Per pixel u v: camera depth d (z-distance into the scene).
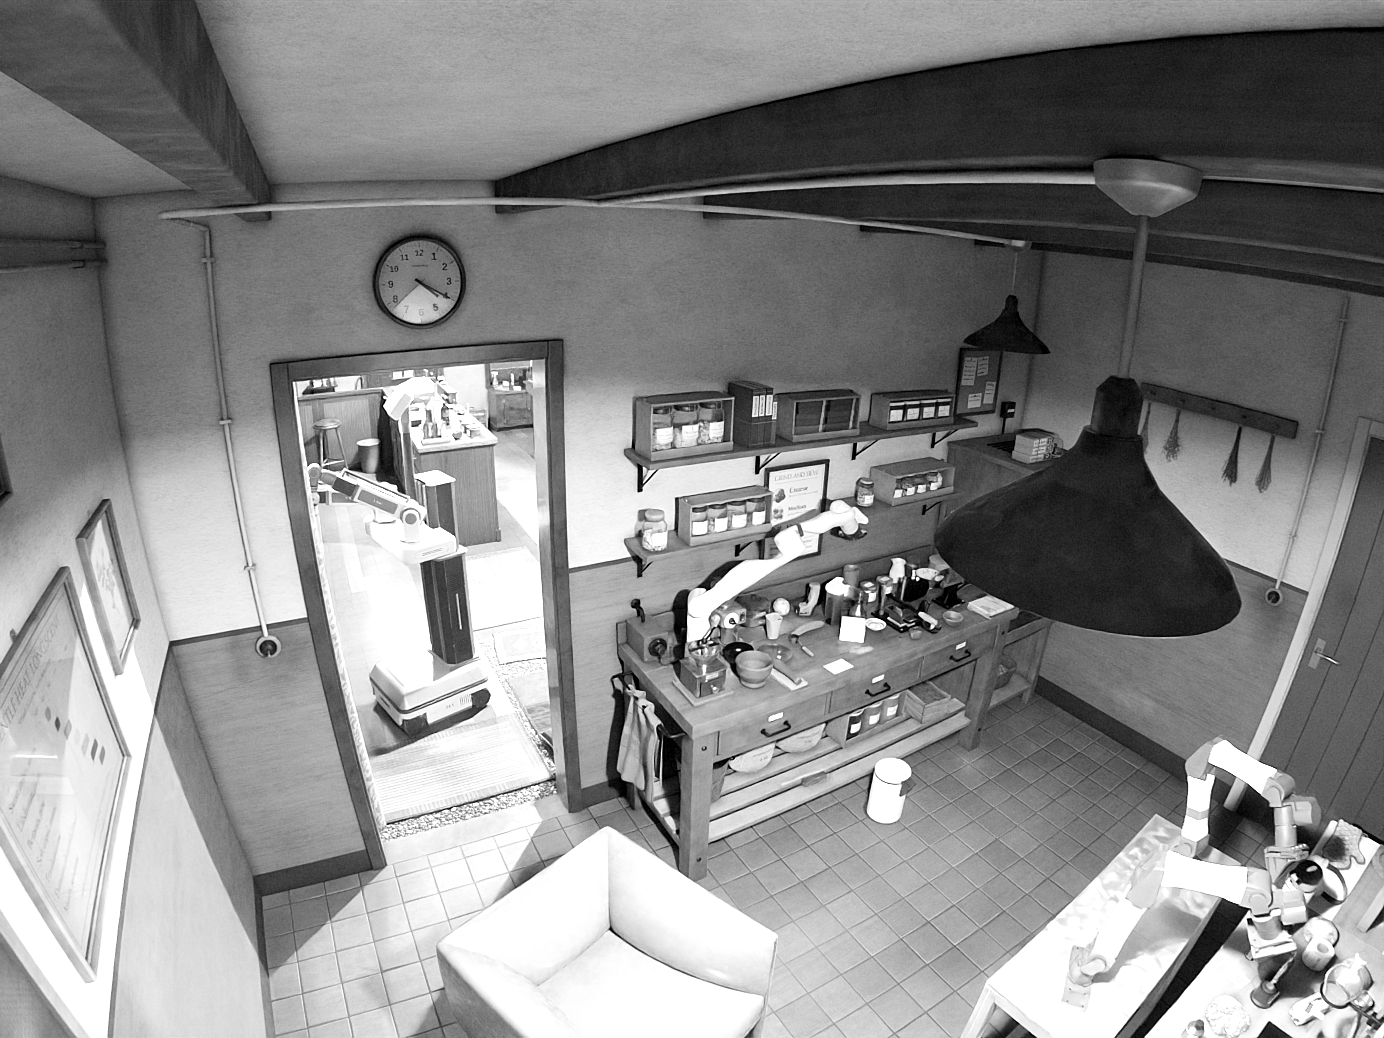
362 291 2.122
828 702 2.908
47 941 0.793
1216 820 3.029
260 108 0.871
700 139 1.137
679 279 2.681
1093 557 0.586
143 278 1.760
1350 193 0.889
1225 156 0.471
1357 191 0.879
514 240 2.323
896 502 3.376
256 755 2.357
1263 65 0.423
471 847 2.945
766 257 2.843
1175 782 3.334
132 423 1.859
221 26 0.513
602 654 3.026
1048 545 0.611
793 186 1.006
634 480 2.852
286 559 2.240
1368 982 1.254
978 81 0.664
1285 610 2.810
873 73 0.765
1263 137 0.440
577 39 0.672
